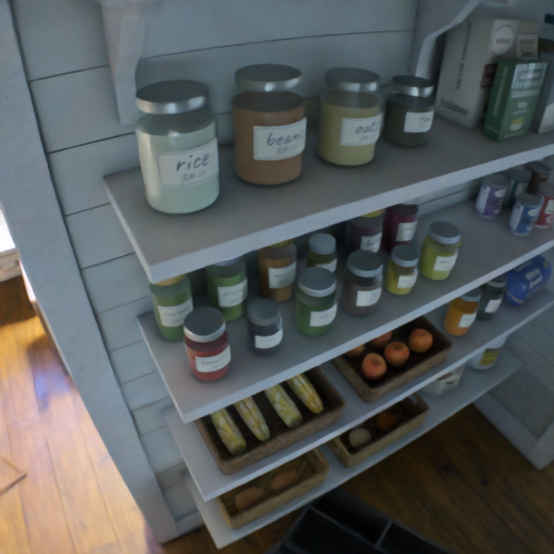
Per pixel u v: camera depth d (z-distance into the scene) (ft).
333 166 2.610
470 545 5.418
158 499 4.727
